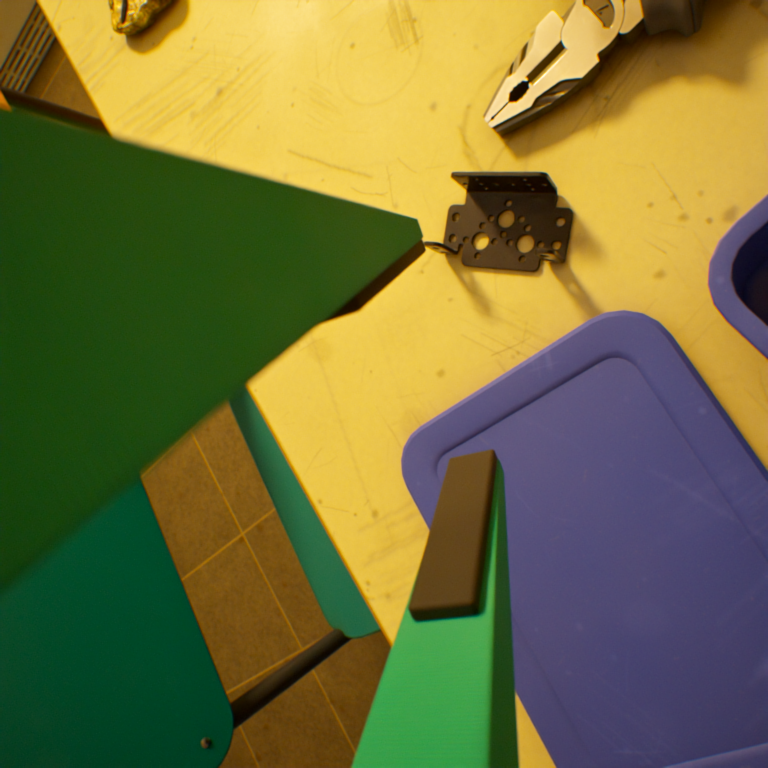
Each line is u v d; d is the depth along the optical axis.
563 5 0.236
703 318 0.213
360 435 0.288
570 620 0.229
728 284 0.156
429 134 0.267
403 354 0.276
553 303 0.240
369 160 0.283
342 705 1.185
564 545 0.230
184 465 1.406
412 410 0.274
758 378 0.204
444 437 0.253
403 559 0.277
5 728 0.375
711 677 0.205
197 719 0.463
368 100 0.283
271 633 1.278
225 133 0.331
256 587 1.297
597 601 0.224
